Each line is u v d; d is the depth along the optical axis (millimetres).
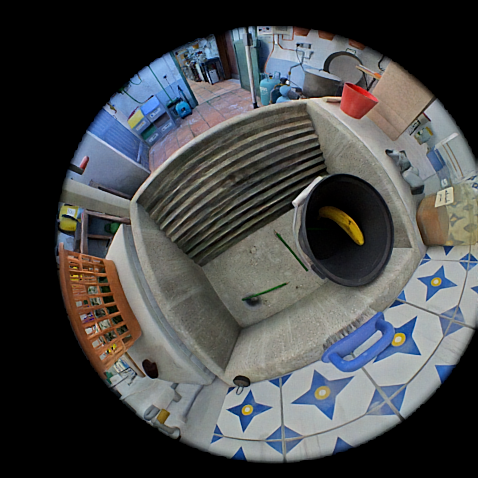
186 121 1105
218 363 186
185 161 216
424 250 185
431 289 105
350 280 205
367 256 252
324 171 362
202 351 180
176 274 258
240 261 392
